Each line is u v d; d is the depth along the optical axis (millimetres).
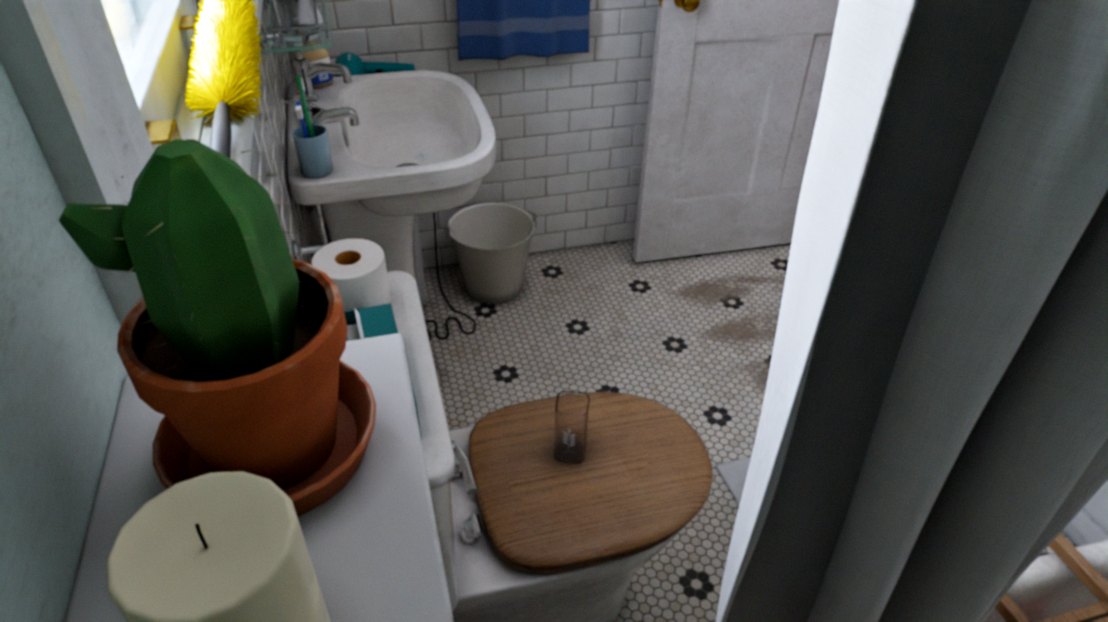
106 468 401
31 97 373
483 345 2374
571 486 1376
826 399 672
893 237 557
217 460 359
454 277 2654
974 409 504
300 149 1471
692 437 1478
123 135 475
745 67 2343
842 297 606
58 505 348
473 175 1593
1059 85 375
